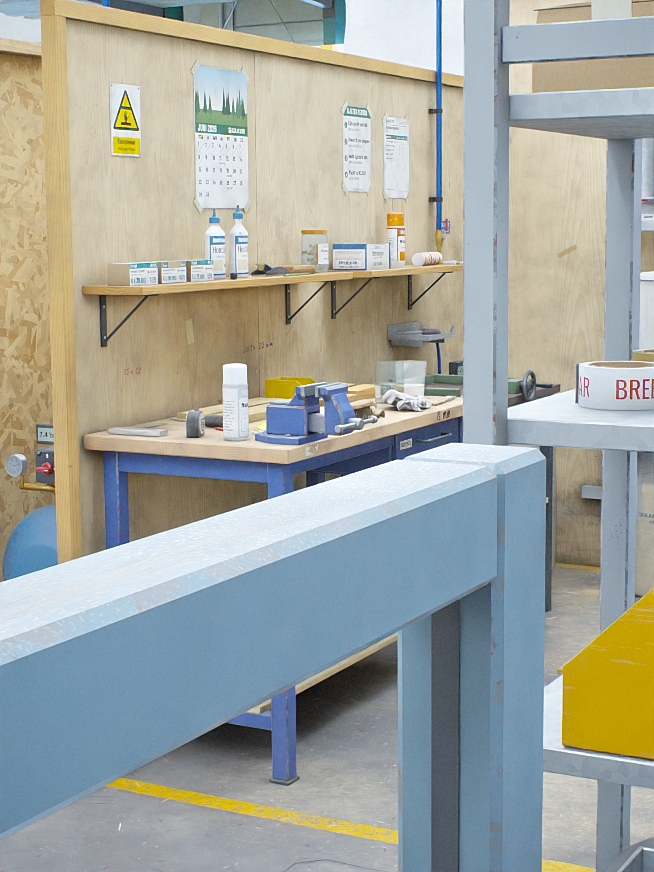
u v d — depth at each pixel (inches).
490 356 68.38
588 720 70.33
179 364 183.72
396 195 231.37
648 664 68.65
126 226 172.95
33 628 21.70
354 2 323.82
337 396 157.84
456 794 37.45
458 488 33.92
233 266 184.51
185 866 141.98
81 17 162.54
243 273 185.04
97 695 22.68
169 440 162.53
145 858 143.86
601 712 69.98
